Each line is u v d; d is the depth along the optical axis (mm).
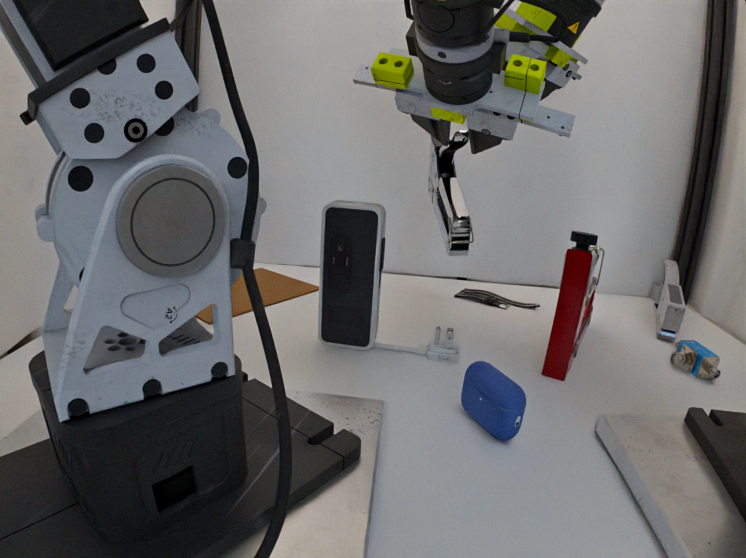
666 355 447
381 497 244
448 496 246
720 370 411
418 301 577
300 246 700
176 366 167
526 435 307
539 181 639
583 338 486
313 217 687
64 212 130
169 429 167
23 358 348
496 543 211
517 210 650
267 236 695
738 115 510
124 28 122
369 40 605
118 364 154
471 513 233
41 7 102
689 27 536
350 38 603
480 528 222
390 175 660
